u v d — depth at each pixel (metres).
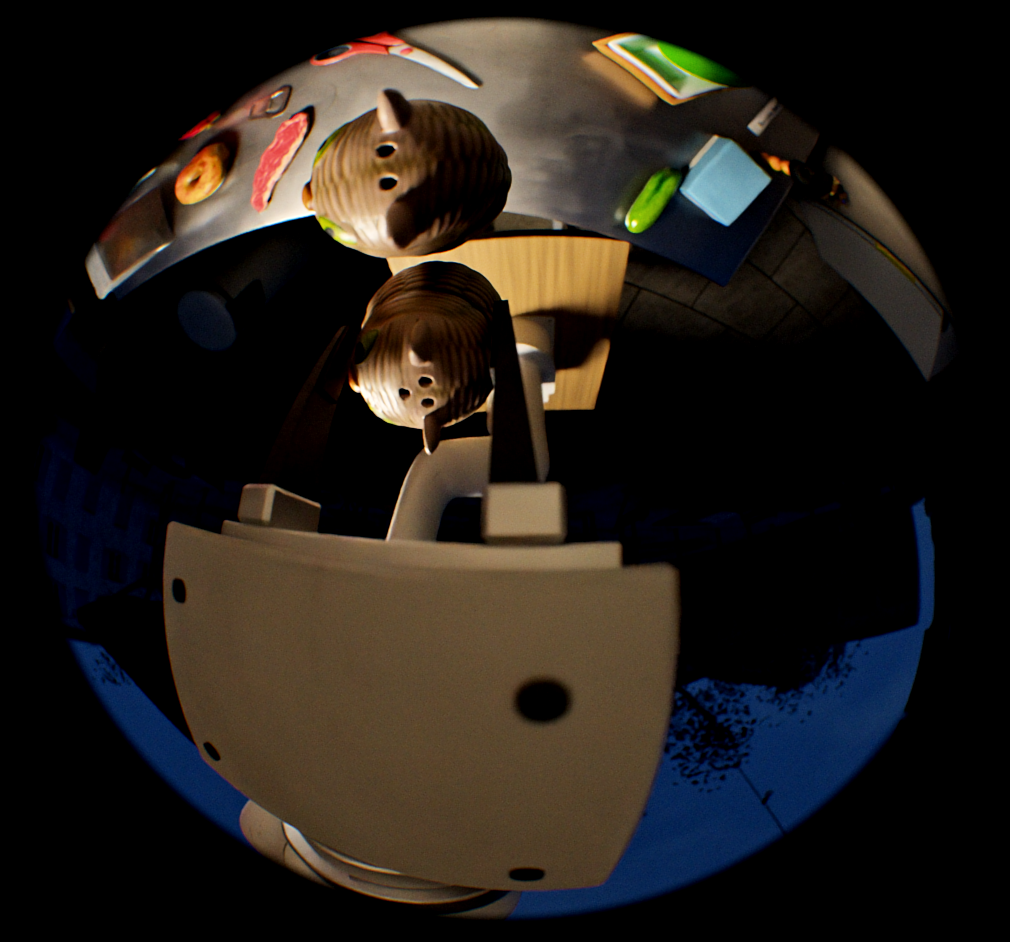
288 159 0.097
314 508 0.077
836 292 0.644
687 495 3.675
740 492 2.264
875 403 1.249
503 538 0.051
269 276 0.632
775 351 1.216
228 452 2.584
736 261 0.223
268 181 0.112
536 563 0.050
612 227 0.227
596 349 0.476
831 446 2.139
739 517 5.124
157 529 3.999
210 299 0.438
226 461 2.831
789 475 2.986
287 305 1.066
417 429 2.257
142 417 1.606
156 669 0.452
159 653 0.602
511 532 0.051
